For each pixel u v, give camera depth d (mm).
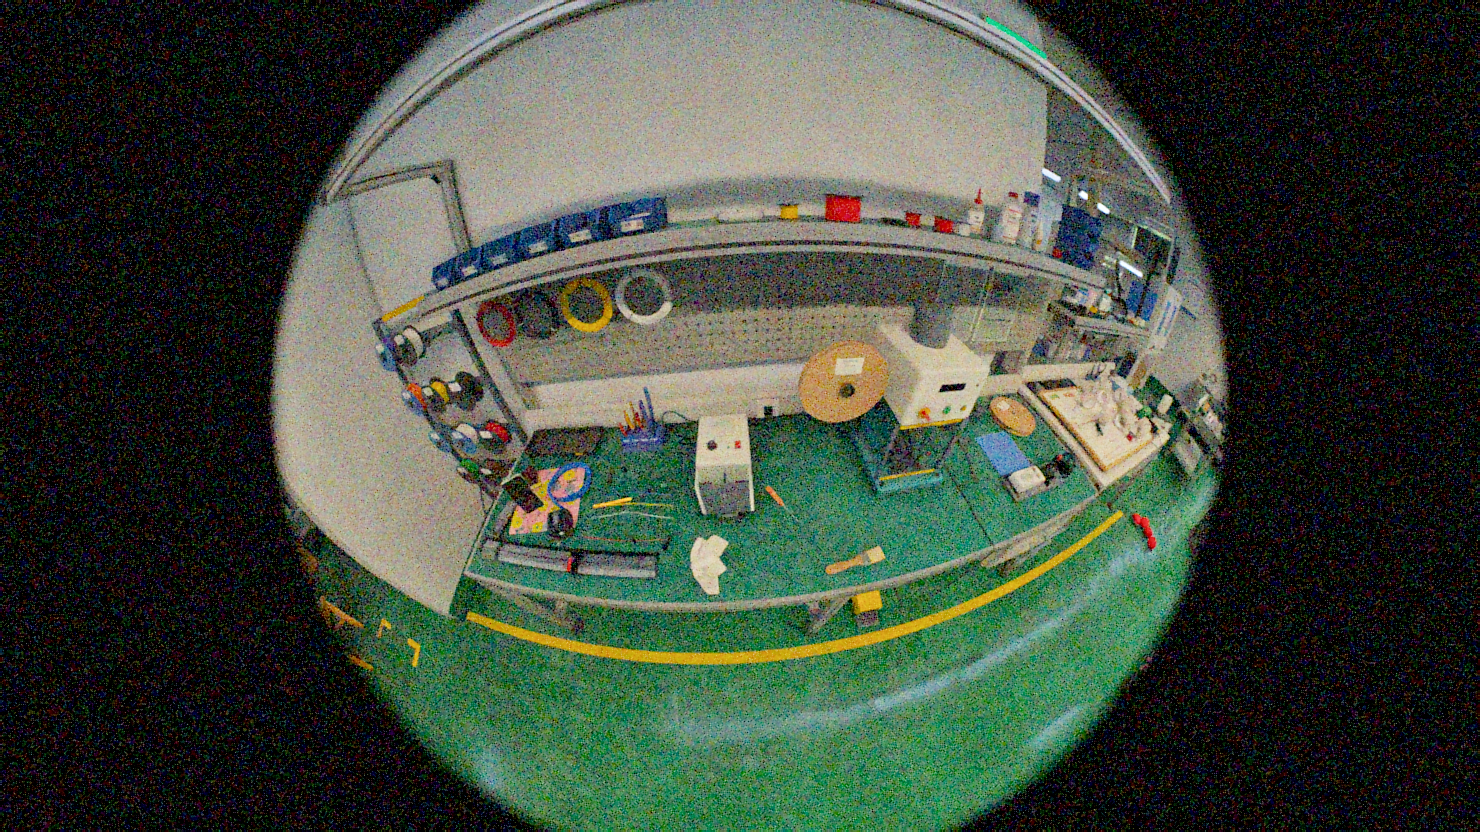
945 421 706
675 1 347
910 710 749
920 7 142
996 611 1004
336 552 820
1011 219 632
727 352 1007
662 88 530
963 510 762
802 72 521
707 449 817
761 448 1017
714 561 712
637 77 498
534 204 675
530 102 470
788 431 1089
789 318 1004
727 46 464
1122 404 939
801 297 901
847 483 892
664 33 418
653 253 567
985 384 1135
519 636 994
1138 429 786
